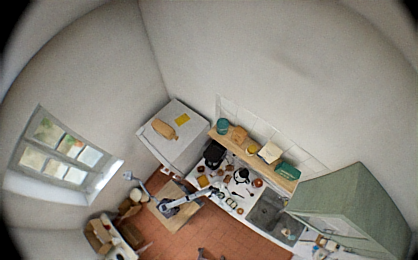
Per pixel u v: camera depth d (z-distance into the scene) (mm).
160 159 1114
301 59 387
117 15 523
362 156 412
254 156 980
